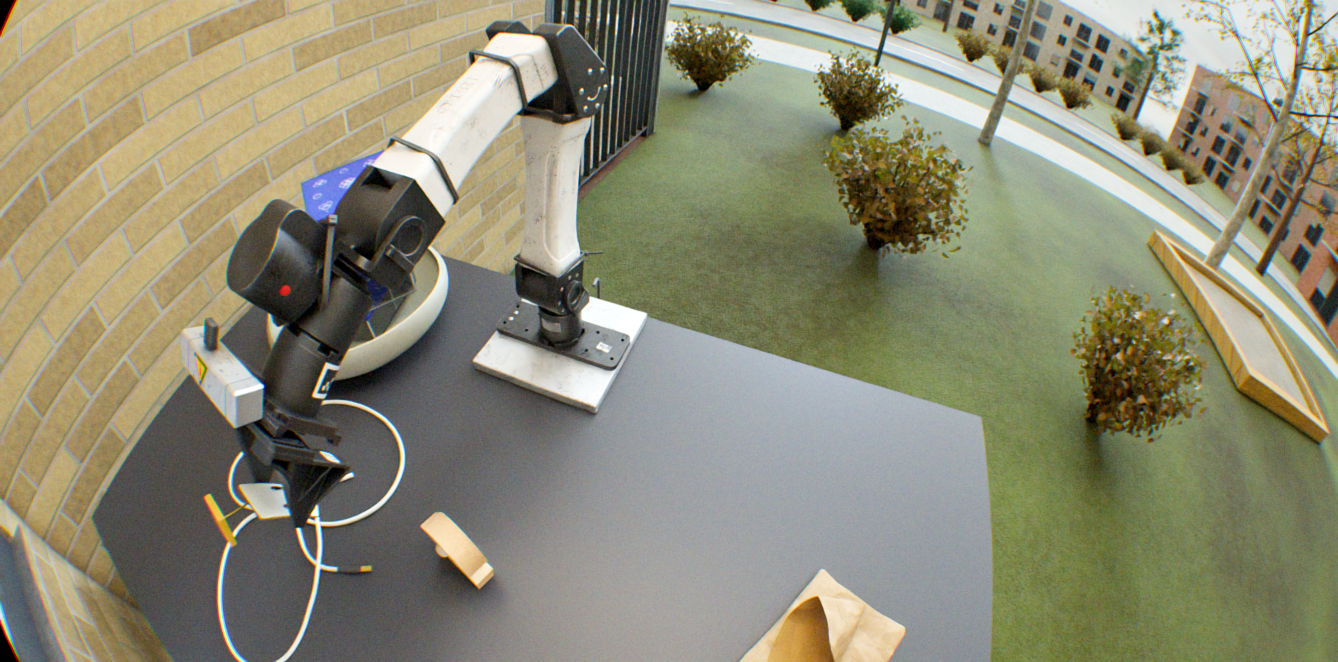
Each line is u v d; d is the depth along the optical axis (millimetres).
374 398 604
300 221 237
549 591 468
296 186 795
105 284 360
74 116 196
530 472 572
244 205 667
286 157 739
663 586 492
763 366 754
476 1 1115
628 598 477
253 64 556
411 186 306
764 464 627
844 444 664
